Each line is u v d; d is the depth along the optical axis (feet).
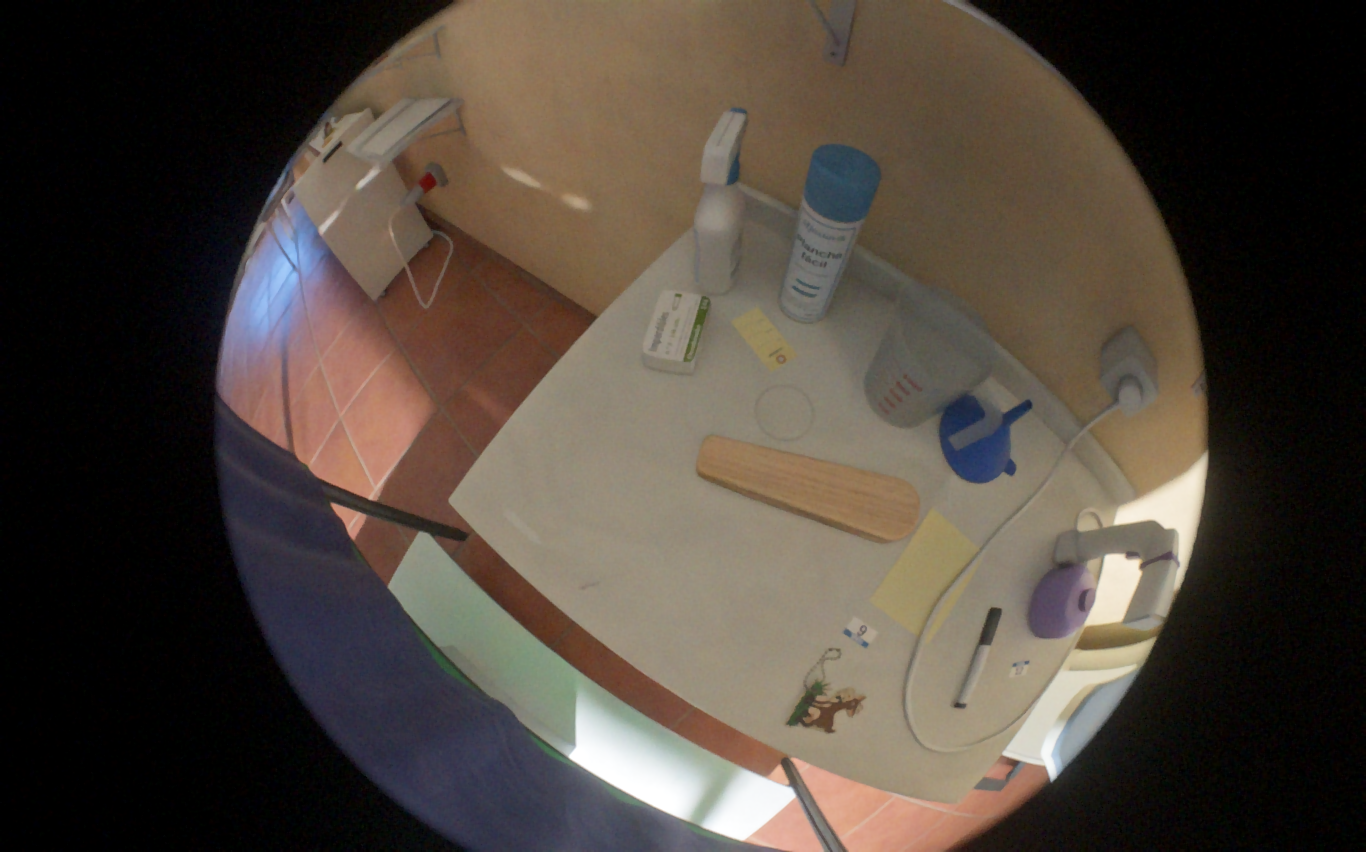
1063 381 1.522
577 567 1.523
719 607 1.491
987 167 1.068
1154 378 0.919
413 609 3.257
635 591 1.503
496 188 3.485
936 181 1.278
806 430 1.698
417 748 0.764
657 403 1.722
